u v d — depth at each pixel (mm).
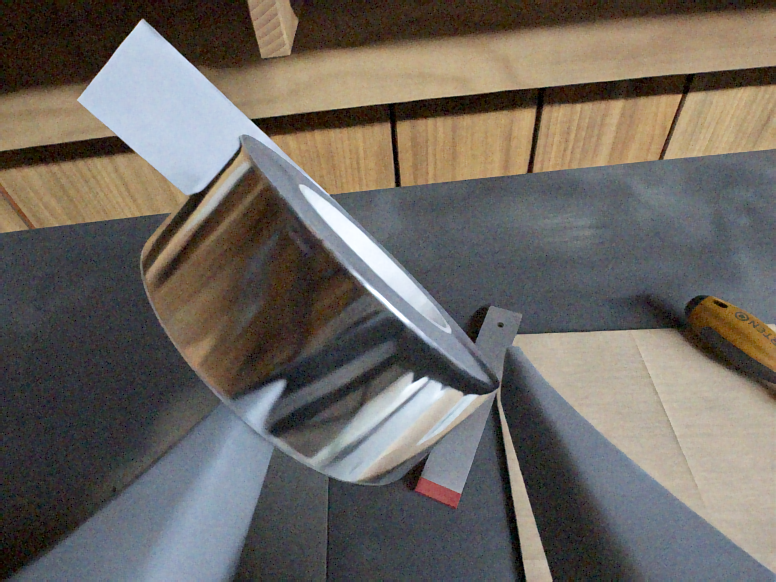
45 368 357
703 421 279
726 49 389
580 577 64
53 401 335
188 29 352
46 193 534
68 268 442
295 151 519
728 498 247
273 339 78
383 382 82
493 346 327
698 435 273
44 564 56
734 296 350
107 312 395
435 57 380
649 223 417
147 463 294
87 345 371
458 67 387
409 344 80
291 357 79
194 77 144
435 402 88
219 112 148
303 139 509
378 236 436
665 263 381
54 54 356
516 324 339
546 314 354
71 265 445
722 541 58
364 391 82
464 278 388
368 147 522
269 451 101
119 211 560
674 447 269
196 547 64
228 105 148
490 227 432
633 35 377
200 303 82
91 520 63
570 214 435
